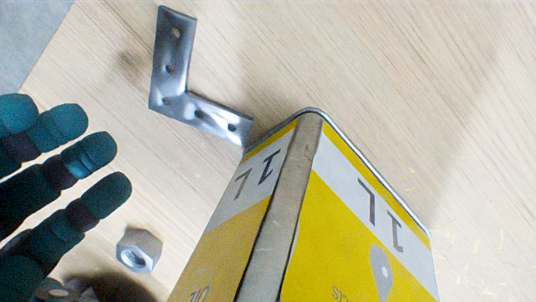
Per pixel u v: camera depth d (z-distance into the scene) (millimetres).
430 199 197
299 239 116
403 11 150
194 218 253
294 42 168
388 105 174
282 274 103
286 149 156
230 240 127
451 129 173
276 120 193
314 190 138
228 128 199
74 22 190
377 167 194
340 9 155
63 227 134
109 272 321
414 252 178
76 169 133
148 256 263
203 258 133
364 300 125
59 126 121
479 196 189
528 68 150
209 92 194
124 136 227
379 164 193
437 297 171
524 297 219
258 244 111
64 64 207
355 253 136
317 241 122
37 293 133
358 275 130
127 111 215
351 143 187
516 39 145
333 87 175
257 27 168
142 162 235
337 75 172
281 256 107
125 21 183
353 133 186
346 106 179
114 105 215
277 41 170
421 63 159
